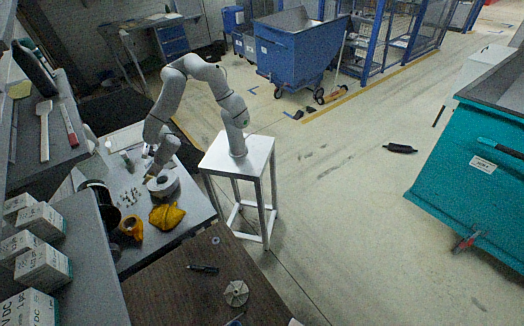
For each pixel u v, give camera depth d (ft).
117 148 5.377
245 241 6.628
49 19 11.623
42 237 1.713
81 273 1.586
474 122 4.241
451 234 6.339
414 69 13.015
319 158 8.713
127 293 3.050
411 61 13.727
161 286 3.080
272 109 11.243
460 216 5.257
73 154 2.704
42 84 3.643
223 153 4.819
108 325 1.360
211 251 3.366
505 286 5.395
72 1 11.756
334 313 5.269
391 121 9.939
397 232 6.489
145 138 3.458
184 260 3.302
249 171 4.412
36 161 2.664
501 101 6.603
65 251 1.708
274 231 6.779
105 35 11.734
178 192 4.350
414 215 6.811
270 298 2.888
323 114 10.652
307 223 6.881
